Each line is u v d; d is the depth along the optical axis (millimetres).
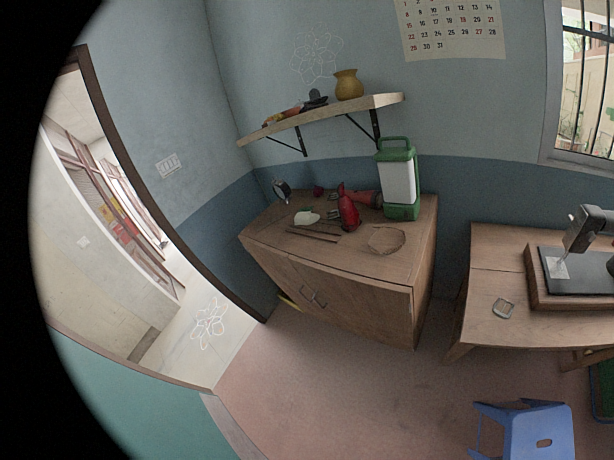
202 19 359
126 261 699
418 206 581
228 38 468
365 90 532
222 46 503
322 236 585
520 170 495
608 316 214
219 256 843
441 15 294
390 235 543
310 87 578
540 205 526
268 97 659
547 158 448
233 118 812
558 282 323
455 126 508
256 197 1091
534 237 536
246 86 646
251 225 738
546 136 389
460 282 970
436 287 1083
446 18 296
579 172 383
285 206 816
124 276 656
